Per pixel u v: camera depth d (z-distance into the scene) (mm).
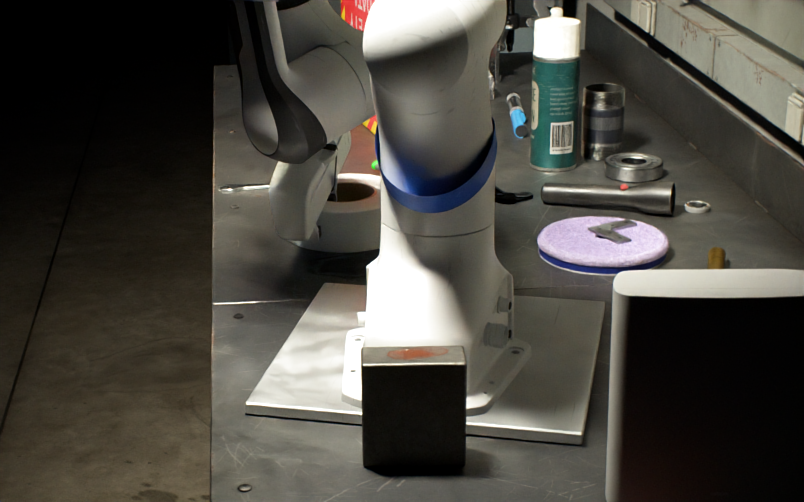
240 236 1825
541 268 1684
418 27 1211
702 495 1142
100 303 4010
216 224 1872
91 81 6518
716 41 2021
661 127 2229
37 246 4469
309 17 1544
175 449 3189
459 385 1219
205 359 3633
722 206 1869
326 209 1745
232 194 1988
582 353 1427
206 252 4366
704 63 2077
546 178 2007
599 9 2809
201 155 5345
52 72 6715
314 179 1646
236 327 1552
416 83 1231
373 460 1248
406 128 1304
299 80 1488
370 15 1248
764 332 1101
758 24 1898
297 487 1224
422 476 1235
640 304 1106
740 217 1827
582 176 2010
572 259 1662
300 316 1574
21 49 7220
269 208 1925
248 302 1619
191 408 3377
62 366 3623
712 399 1119
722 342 1105
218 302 1620
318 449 1286
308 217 1651
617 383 1132
